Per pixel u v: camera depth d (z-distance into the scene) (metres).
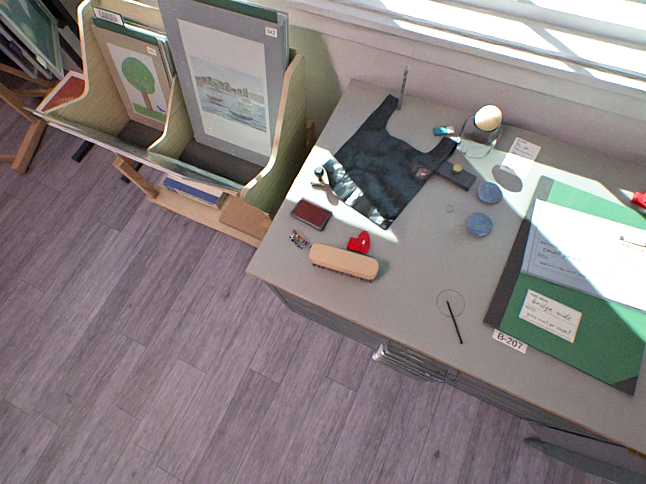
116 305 1.675
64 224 1.858
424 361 1.039
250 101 1.109
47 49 1.242
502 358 0.777
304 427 1.431
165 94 1.239
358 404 1.449
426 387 1.455
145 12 1.098
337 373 1.498
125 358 1.581
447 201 0.926
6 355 1.622
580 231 0.856
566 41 0.837
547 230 0.863
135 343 1.602
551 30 0.853
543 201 0.896
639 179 0.912
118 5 1.124
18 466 1.449
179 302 1.659
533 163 0.950
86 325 1.649
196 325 1.614
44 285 1.737
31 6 1.245
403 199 0.927
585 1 0.834
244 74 1.044
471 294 0.833
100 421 1.491
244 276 1.685
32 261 1.790
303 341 1.556
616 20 0.805
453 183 0.942
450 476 1.337
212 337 1.589
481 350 0.786
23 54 1.176
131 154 0.797
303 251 0.901
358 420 1.427
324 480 1.359
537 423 1.170
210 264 1.719
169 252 1.757
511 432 1.376
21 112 1.959
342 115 1.052
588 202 0.888
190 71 1.126
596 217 0.870
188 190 1.631
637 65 0.797
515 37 0.852
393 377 1.477
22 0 1.199
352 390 1.469
